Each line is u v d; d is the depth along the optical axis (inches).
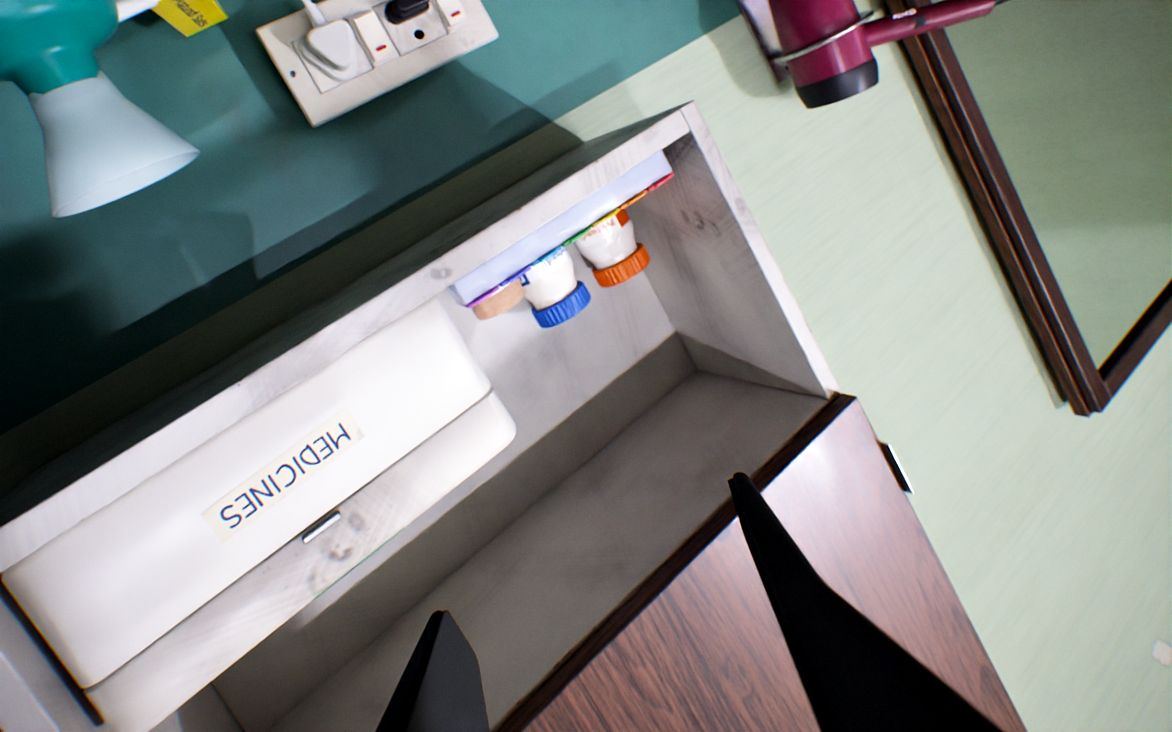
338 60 20.27
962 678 20.94
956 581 32.15
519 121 25.06
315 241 21.85
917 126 33.69
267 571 14.43
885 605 19.95
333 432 15.20
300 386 15.05
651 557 18.19
